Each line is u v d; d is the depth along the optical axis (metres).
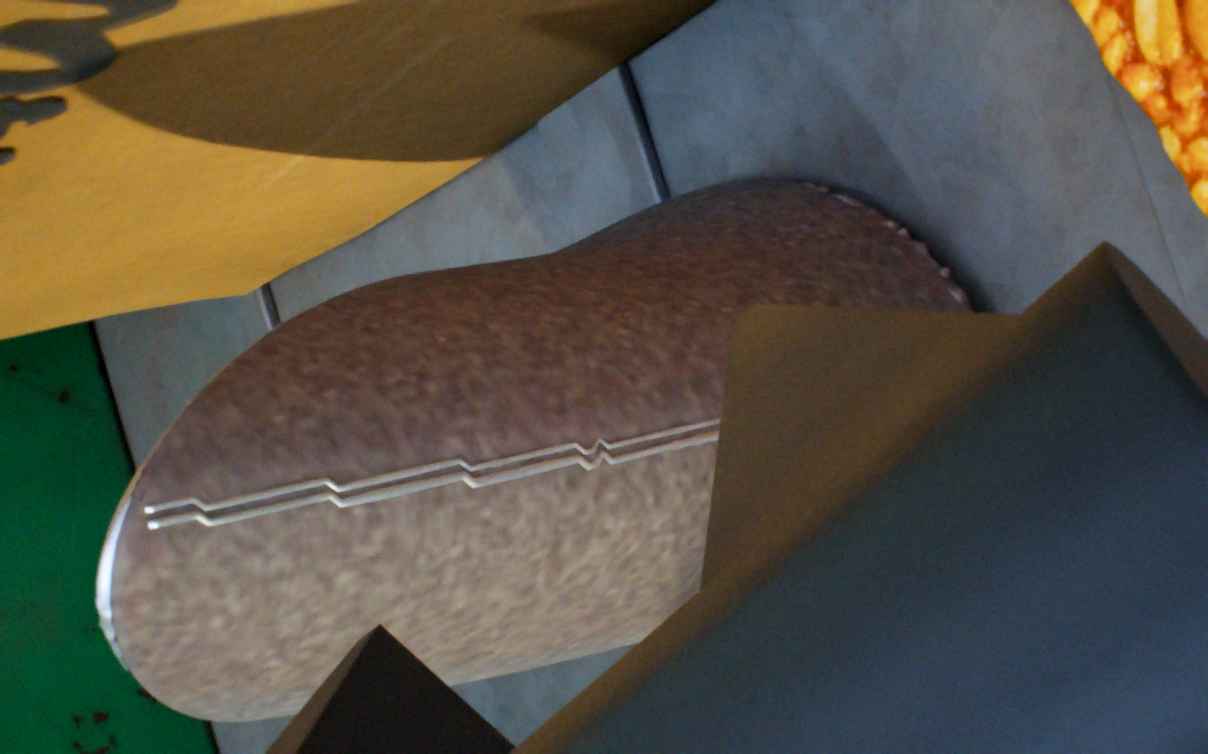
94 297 0.524
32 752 0.592
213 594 0.348
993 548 0.061
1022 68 0.413
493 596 0.372
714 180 0.467
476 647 0.380
